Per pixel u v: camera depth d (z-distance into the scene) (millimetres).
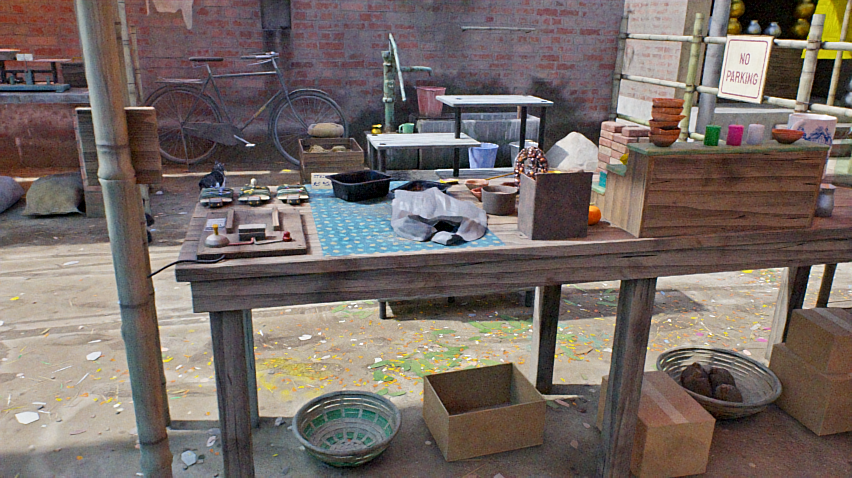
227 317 1477
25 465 1995
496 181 2193
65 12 5513
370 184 1905
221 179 4964
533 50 6598
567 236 1623
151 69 5809
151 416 1295
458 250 1522
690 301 3308
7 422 2201
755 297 3376
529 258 1573
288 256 1455
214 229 1441
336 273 1477
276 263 1424
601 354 2752
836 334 2154
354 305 3168
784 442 2193
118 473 1969
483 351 2754
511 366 2331
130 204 1167
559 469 2034
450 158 6117
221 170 5040
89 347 2709
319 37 6066
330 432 2157
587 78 6834
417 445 2133
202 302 1423
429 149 6040
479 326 2978
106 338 2788
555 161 6373
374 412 2192
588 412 2337
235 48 5923
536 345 2395
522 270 1591
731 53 5103
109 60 1084
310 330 2903
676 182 1618
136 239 1191
